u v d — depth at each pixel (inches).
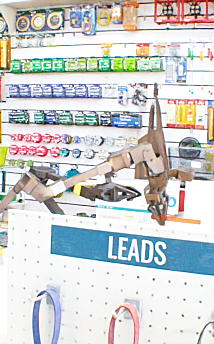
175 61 158.73
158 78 161.09
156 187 56.19
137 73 163.70
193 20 151.29
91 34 168.90
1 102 183.30
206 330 30.65
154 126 162.74
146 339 32.18
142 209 145.96
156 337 31.92
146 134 157.46
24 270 35.47
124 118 160.07
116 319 32.94
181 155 157.92
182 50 157.71
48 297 34.68
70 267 34.07
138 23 162.87
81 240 33.66
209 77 150.67
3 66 179.38
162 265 31.60
